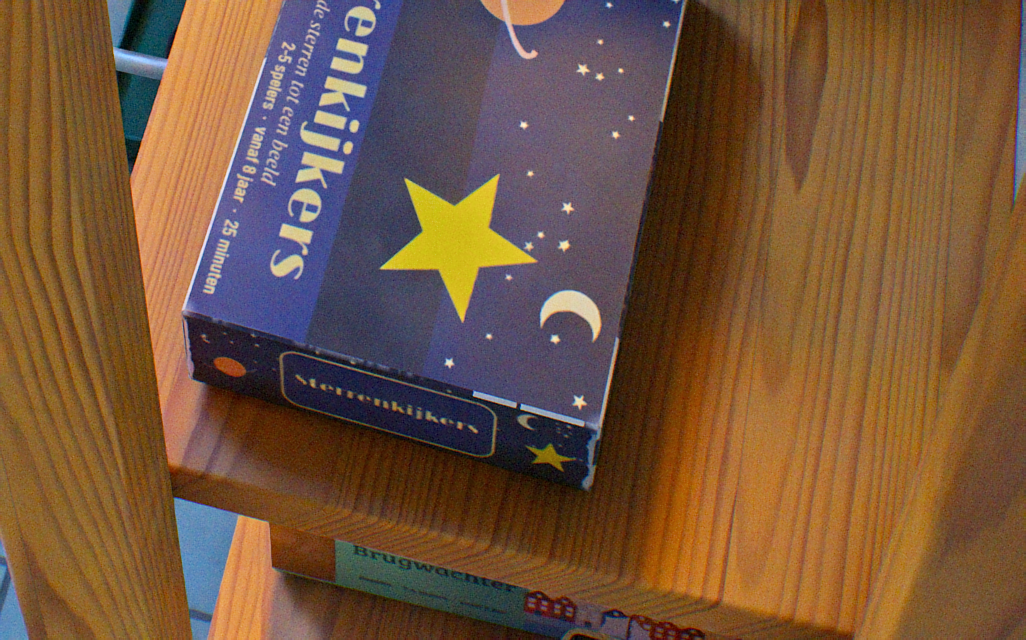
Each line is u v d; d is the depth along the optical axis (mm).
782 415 652
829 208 693
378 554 958
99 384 541
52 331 528
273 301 631
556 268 635
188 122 717
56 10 446
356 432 652
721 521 633
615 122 664
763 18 737
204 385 662
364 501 639
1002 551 486
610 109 667
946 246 684
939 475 493
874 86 720
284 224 646
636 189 650
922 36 731
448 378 615
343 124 665
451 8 690
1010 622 507
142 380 580
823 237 687
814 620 614
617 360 650
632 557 627
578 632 903
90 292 513
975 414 456
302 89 673
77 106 474
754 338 667
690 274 681
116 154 515
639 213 645
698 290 677
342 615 989
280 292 632
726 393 657
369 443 650
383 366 618
